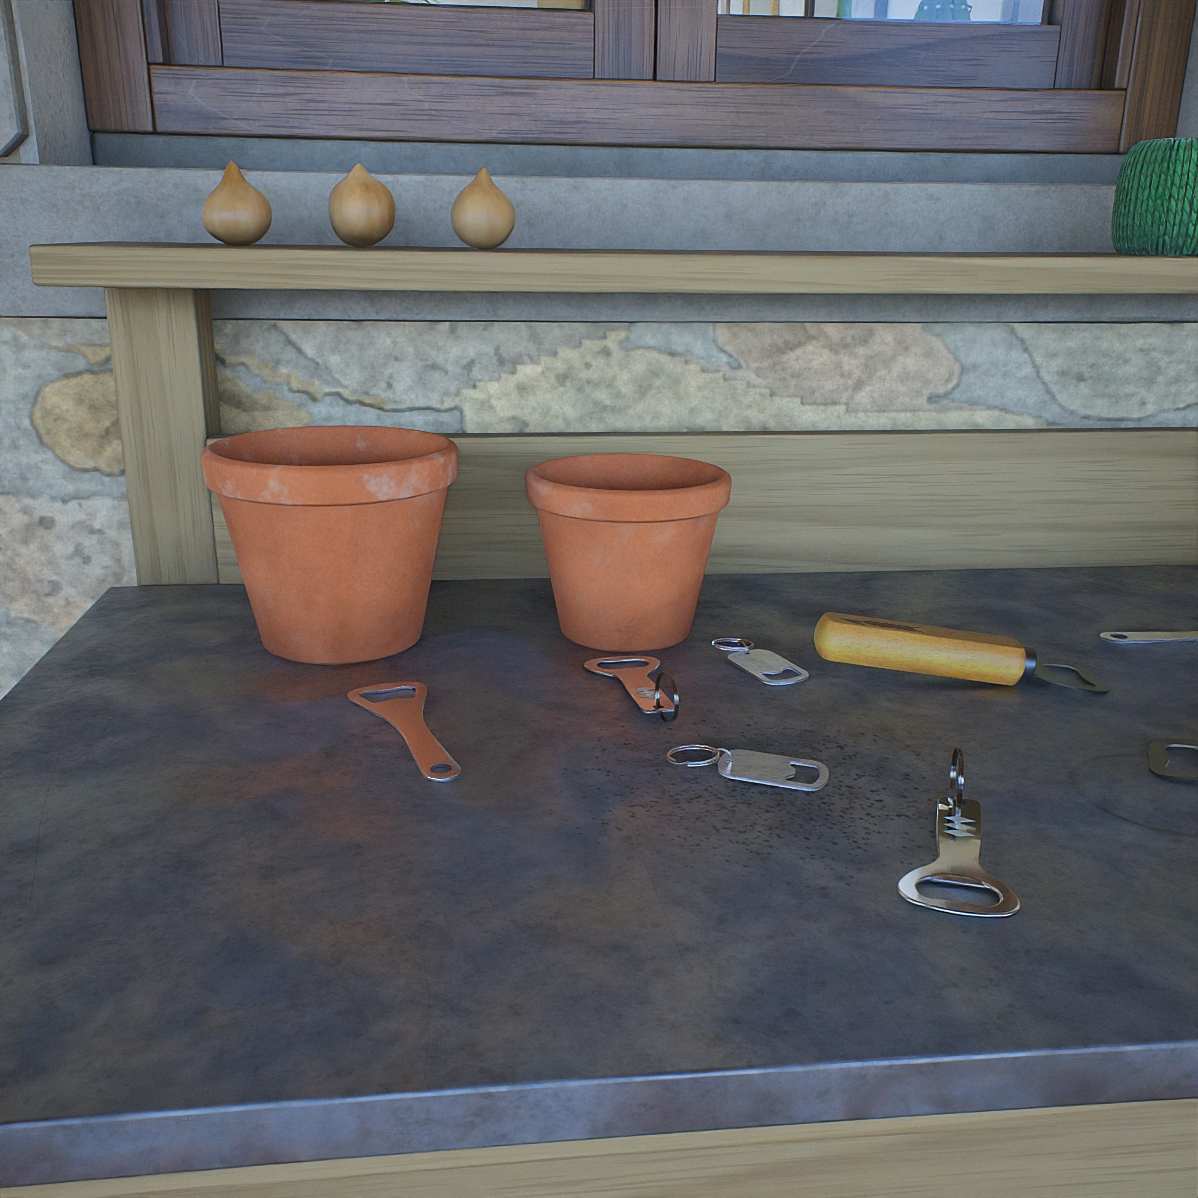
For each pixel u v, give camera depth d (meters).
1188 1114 0.382
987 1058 0.365
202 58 0.963
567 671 0.671
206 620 0.749
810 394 0.914
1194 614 0.787
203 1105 0.340
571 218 0.857
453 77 0.963
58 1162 0.338
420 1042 0.366
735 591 0.824
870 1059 0.362
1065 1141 0.425
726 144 1.003
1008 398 0.940
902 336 0.911
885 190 0.876
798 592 0.823
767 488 0.851
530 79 0.970
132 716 0.603
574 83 0.975
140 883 0.452
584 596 0.691
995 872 0.467
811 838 0.491
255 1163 0.346
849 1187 0.420
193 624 0.741
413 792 0.526
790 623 0.758
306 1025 0.373
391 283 0.689
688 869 0.466
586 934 0.422
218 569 0.823
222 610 0.769
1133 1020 0.381
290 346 0.864
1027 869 0.470
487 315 0.870
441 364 0.876
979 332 0.923
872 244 0.886
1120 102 1.030
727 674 0.670
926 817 0.510
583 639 0.706
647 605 0.687
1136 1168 0.432
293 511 0.630
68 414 0.854
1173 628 0.759
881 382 0.920
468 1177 0.400
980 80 1.037
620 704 0.626
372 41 0.973
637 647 0.699
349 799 0.519
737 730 0.595
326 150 0.968
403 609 0.681
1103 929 0.430
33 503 0.876
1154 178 0.780
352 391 0.877
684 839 0.488
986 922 0.433
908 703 0.632
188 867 0.463
